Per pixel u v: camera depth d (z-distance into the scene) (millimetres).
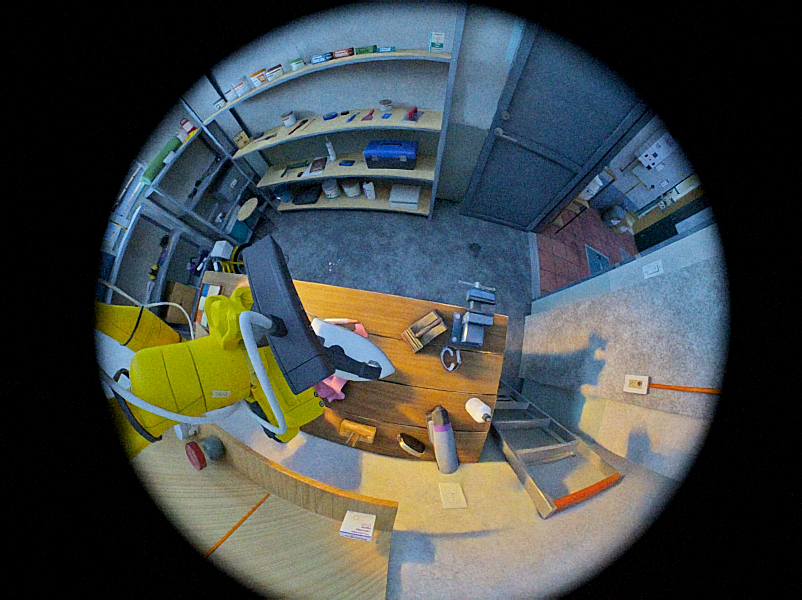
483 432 566
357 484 370
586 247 1721
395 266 1604
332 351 253
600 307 696
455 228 1678
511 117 597
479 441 560
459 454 552
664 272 311
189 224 872
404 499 342
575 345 866
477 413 487
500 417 1105
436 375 599
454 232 1670
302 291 637
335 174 1162
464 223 1691
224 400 100
